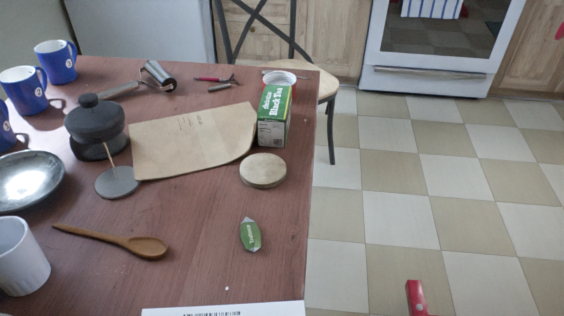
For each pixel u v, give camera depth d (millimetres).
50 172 780
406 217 1705
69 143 790
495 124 2240
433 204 1765
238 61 2413
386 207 1747
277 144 859
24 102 911
